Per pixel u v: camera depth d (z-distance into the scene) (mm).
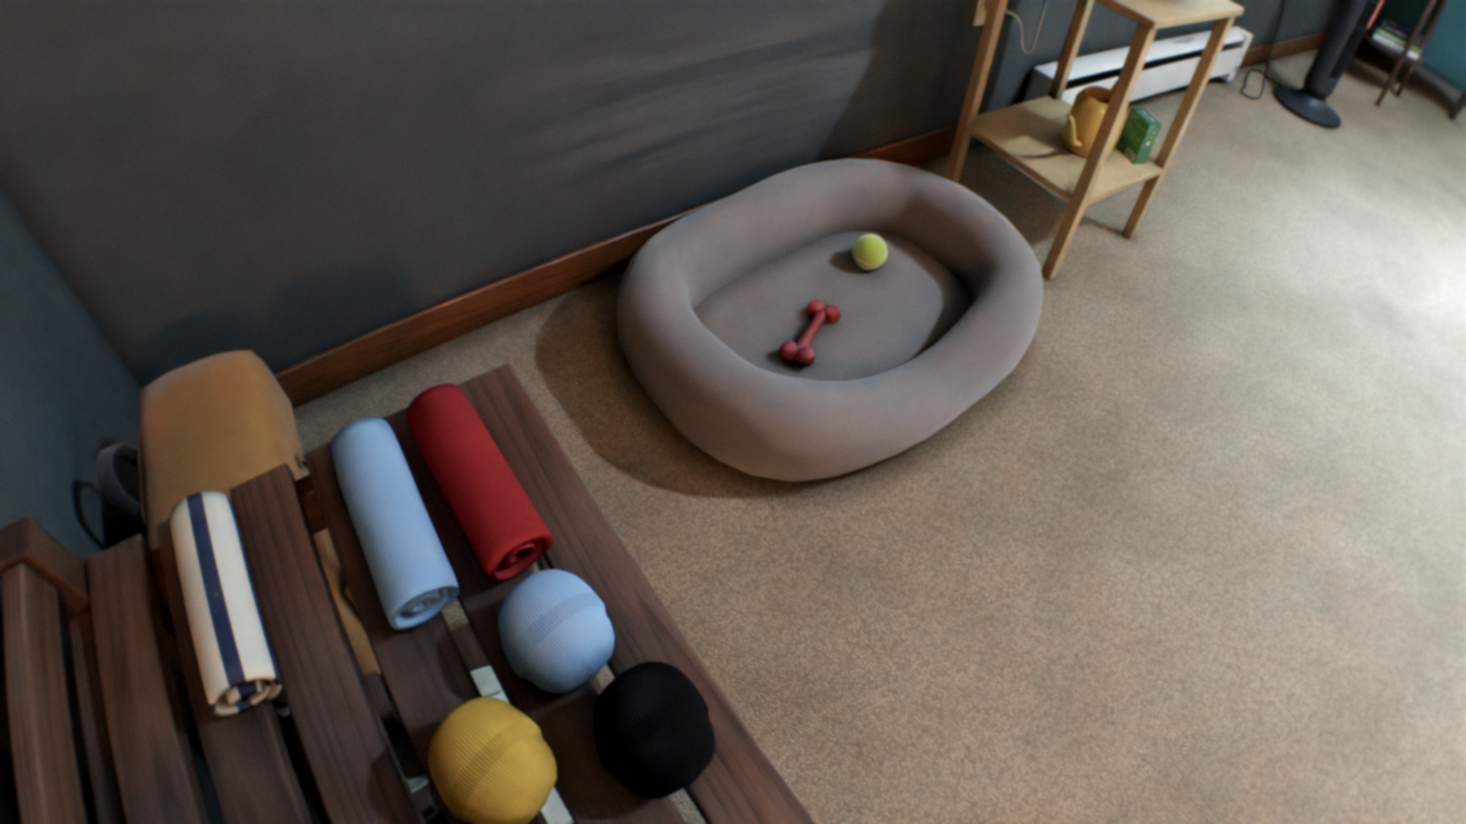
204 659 400
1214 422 1296
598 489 1134
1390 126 2347
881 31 1397
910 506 1147
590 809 406
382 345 1222
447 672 450
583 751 427
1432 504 1202
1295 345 1456
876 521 1127
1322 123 2211
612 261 1411
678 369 1083
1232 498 1188
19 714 336
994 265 1294
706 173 1409
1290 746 914
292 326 1100
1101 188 1400
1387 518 1176
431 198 1105
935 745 918
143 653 432
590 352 1309
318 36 834
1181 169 1880
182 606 457
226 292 988
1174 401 1322
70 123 702
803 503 1140
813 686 962
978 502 1158
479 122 1065
